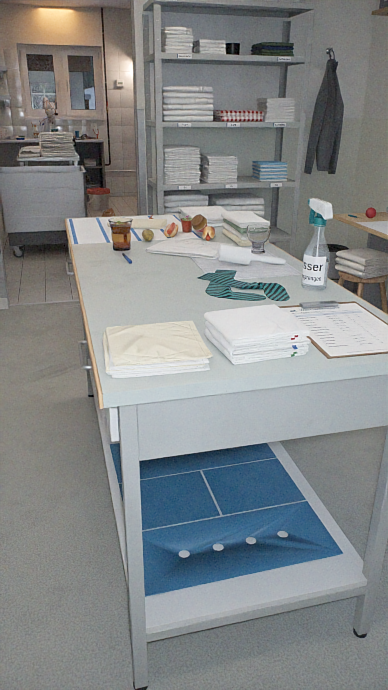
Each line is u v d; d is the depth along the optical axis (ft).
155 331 3.879
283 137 13.108
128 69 26.829
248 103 12.593
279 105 11.650
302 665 4.818
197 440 3.721
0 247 12.540
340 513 6.617
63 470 7.348
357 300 4.830
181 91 11.089
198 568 4.859
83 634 5.081
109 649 4.944
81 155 27.797
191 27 11.676
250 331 3.633
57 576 5.702
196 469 6.178
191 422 3.650
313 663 4.836
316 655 4.906
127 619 5.233
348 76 12.916
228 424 3.733
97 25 25.766
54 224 17.069
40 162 25.840
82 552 6.009
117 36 26.152
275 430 3.855
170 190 12.656
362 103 13.258
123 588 5.567
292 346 3.667
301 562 4.939
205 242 6.597
